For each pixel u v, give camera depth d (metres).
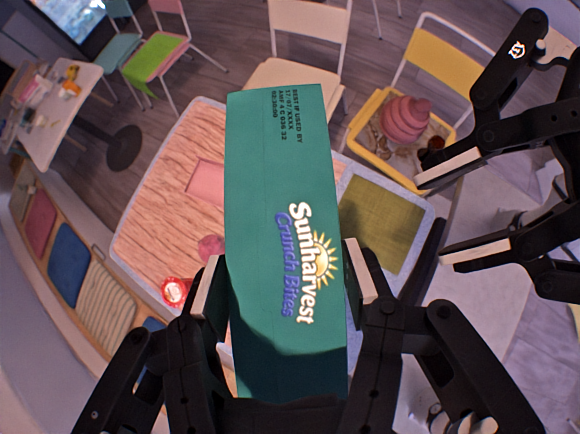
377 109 0.900
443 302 0.068
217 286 0.098
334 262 0.109
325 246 0.110
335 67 1.474
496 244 0.081
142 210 0.655
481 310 0.650
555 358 0.931
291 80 0.972
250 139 0.121
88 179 1.622
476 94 0.077
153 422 0.062
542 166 1.172
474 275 0.674
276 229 0.112
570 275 0.052
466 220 0.706
